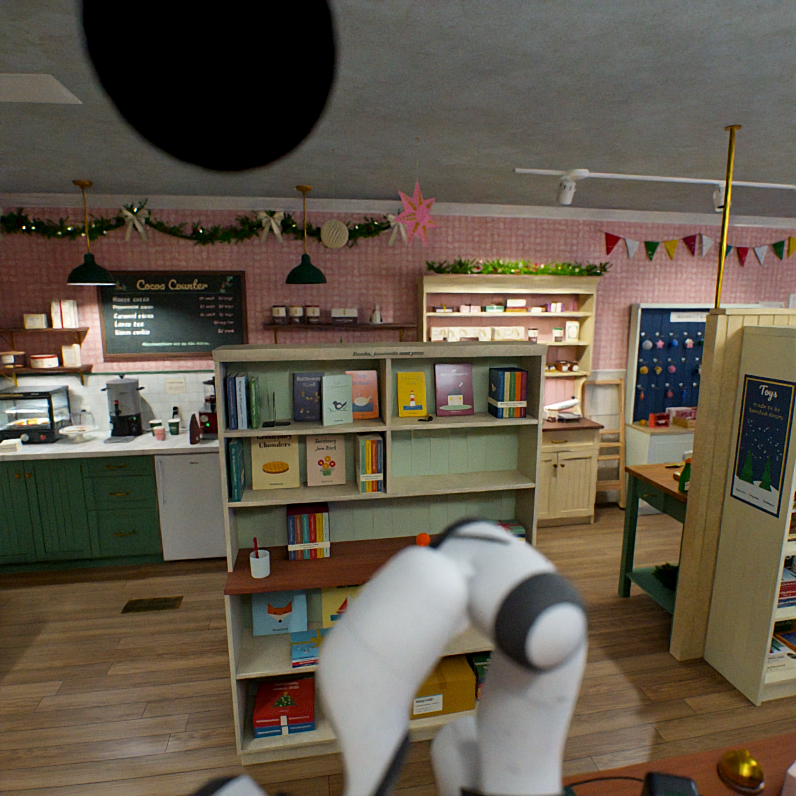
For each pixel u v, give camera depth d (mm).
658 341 4673
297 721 2117
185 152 420
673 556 3838
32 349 3841
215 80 365
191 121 386
